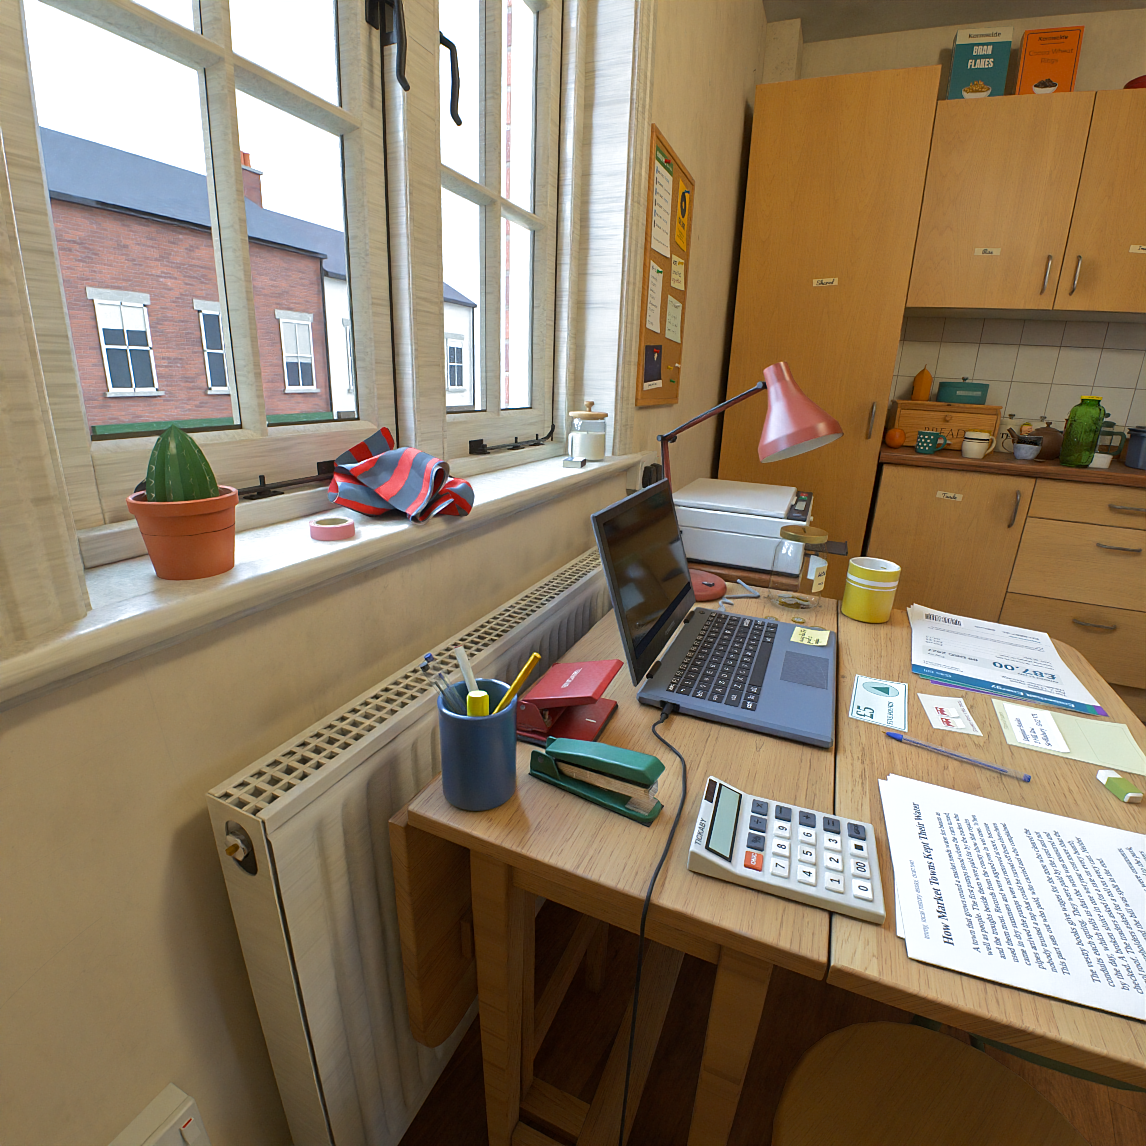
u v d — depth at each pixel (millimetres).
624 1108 509
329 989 540
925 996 365
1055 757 620
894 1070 571
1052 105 1866
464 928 663
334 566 551
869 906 419
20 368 329
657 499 874
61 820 395
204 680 487
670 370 1626
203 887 512
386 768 574
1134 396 2228
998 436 2369
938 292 2159
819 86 1908
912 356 2513
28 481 343
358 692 669
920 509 2145
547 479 989
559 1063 965
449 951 651
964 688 765
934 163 2051
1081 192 1902
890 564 995
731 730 659
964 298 2130
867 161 1915
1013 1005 357
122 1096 459
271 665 550
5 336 320
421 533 667
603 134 1148
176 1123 473
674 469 1891
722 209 1968
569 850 481
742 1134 868
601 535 669
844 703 723
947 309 2198
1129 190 1846
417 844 557
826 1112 535
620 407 1302
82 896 414
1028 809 536
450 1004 673
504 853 486
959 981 374
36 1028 392
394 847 545
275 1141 639
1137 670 1988
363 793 547
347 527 591
